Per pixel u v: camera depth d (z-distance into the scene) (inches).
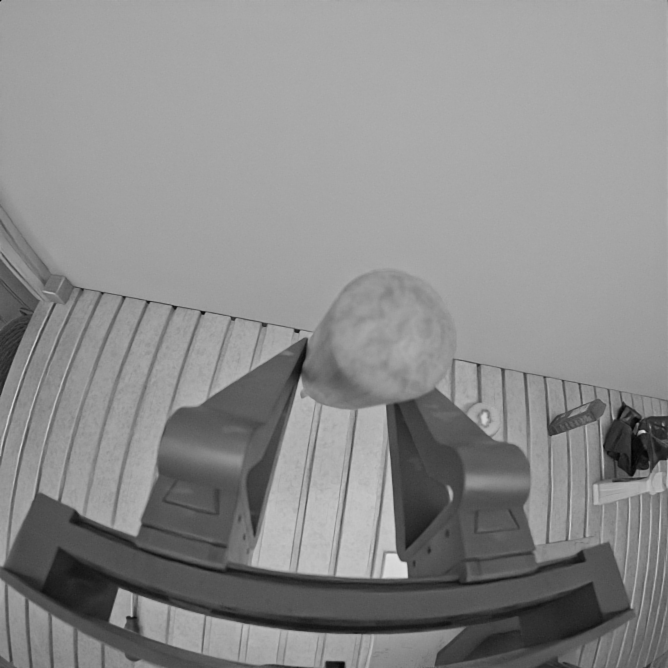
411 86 6.56
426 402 3.93
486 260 11.91
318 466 16.11
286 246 12.91
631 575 14.54
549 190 8.40
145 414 15.59
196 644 10.75
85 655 8.43
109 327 17.32
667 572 14.50
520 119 6.64
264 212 11.32
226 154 9.05
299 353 4.62
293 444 16.39
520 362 19.27
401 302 2.62
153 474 14.41
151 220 11.98
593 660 11.40
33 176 9.14
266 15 5.06
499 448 2.87
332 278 14.47
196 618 11.48
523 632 2.48
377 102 7.14
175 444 2.42
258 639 11.55
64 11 3.55
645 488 13.17
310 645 11.80
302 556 13.98
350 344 2.57
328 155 8.90
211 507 2.30
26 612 8.40
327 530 14.75
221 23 5.17
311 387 4.24
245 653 11.33
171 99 7.13
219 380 17.16
